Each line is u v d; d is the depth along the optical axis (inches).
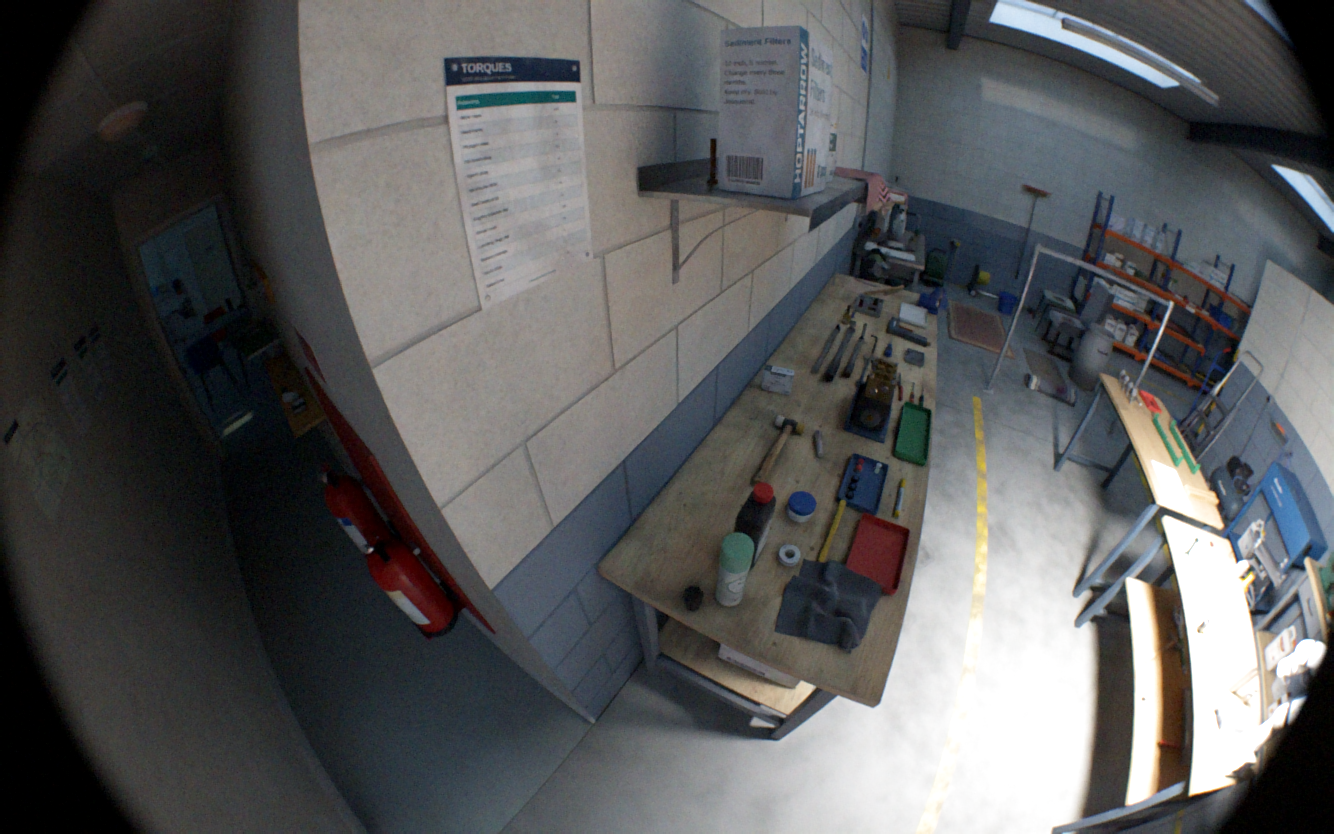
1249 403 46.51
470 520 21.36
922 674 51.02
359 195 11.63
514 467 23.63
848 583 32.92
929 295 83.28
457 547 22.46
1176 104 63.78
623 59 20.34
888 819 32.26
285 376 59.98
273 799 15.60
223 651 30.58
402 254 14.13
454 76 12.74
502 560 24.54
